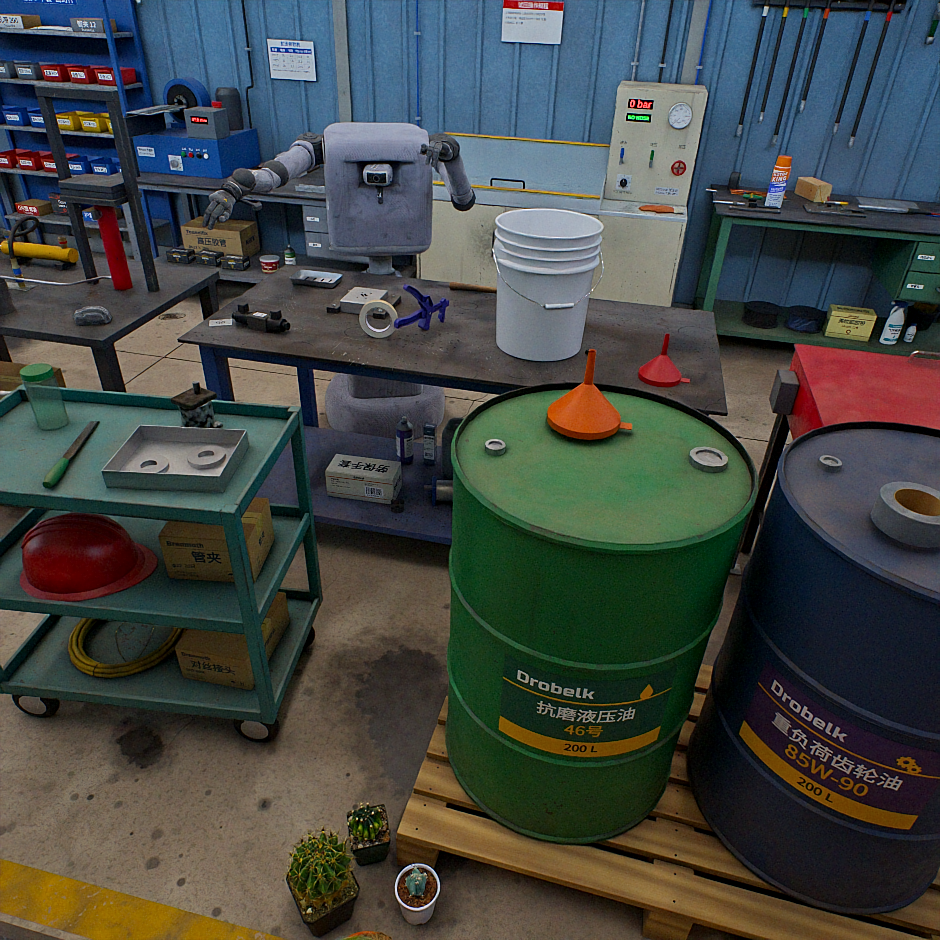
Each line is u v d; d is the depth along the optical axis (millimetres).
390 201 2826
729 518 1239
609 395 1607
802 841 1459
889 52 3762
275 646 2050
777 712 1385
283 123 4656
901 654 1154
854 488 1330
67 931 1570
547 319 2024
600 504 1260
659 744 1509
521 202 3892
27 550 1723
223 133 4280
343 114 4524
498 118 4354
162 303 2512
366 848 1650
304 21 4307
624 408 1559
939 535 1152
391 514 2548
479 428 1465
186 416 1744
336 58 4358
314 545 2079
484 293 2567
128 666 1935
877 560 1159
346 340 2182
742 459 1401
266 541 1883
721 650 1655
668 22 3878
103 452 1702
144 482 1575
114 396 1878
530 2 3983
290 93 4547
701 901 1536
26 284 2611
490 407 1541
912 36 3706
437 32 4180
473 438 1431
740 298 4602
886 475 1371
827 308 4516
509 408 1540
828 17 3741
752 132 4095
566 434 1420
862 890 1475
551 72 4152
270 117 4654
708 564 1234
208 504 1547
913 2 3622
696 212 4387
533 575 1232
